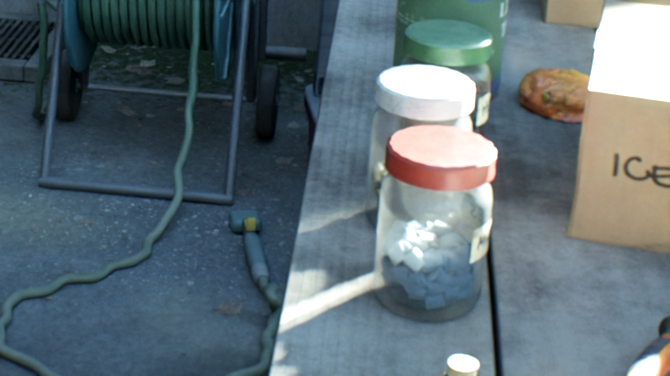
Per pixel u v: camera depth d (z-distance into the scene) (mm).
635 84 997
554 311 918
